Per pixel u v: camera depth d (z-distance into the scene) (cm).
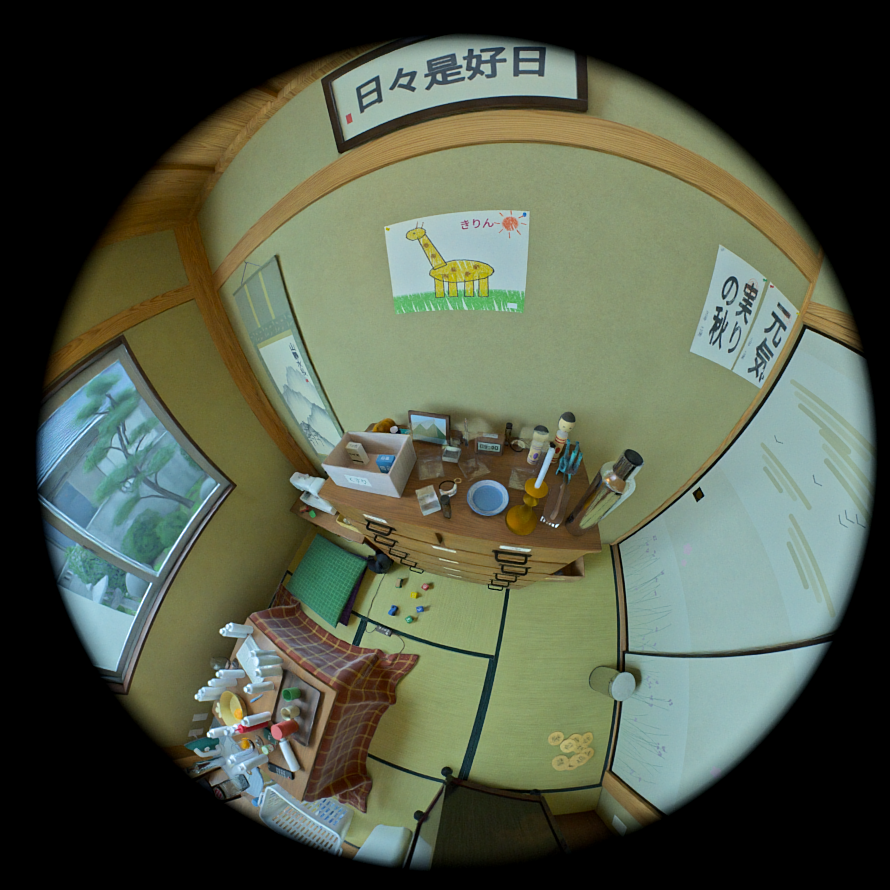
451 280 40.6
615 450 65.4
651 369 40.7
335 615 90.5
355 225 30.2
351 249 35.7
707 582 37.3
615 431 59.8
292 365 70.2
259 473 100.0
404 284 43.1
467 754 35.7
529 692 62.4
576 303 37.2
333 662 64.4
